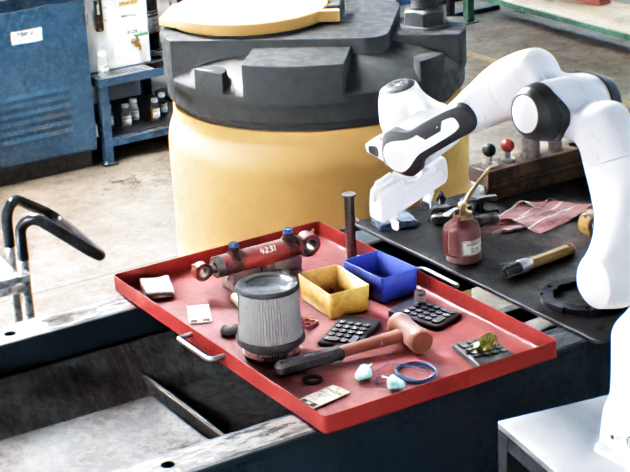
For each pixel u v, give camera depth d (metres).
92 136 7.978
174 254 6.911
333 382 3.408
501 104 3.157
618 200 2.944
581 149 2.995
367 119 5.066
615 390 3.042
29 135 7.801
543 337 3.495
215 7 5.395
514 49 9.734
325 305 3.707
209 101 5.115
